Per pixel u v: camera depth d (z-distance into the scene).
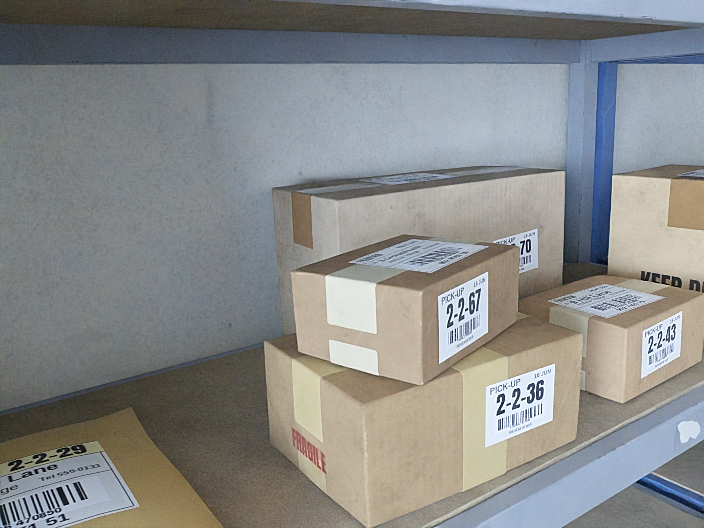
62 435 0.537
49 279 0.708
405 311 0.444
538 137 1.126
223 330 0.840
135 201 0.747
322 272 0.491
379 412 0.441
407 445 0.459
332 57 0.820
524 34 0.946
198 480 0.533
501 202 0.774
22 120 0.667
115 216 0.737
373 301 0.458
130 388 0.718
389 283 0.454
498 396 0.499
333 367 0.494
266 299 0.869
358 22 0.727
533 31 0.908
